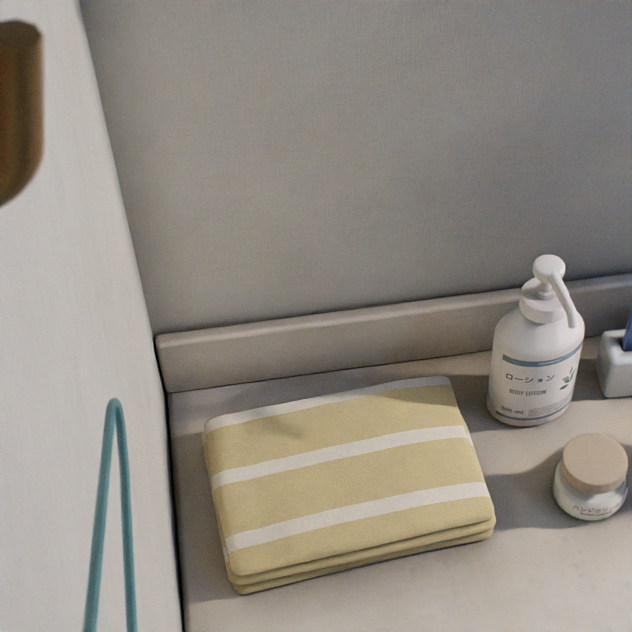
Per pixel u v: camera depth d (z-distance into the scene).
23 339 0.455
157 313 1.096
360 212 1.037
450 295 1.135
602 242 1.110
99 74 0.894
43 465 0.461
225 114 0.938
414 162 1.003
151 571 0.815
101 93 0.907
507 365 1.055
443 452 1.047
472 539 1.031
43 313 0.509
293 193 1.010
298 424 1.071
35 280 0.500
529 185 1.042
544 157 1.020
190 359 1.123
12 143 0.144
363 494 1.018
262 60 0.905
